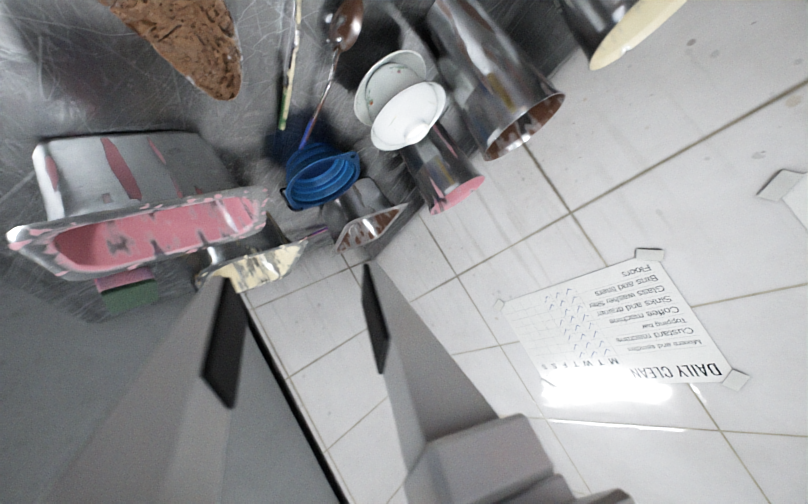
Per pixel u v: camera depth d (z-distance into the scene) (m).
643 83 0.338
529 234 0.510
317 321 0.766
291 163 0.401
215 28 0.213
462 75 0.303
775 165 0.291
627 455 0.528
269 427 0.635
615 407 0.511
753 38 0.274
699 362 0.396
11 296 0.517
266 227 0.448
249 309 0.693
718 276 0.352
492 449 0.053
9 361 0.487
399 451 0.740
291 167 0.397
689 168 0.336
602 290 0.453
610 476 0.571
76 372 0.521
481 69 0.288
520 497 0.056
